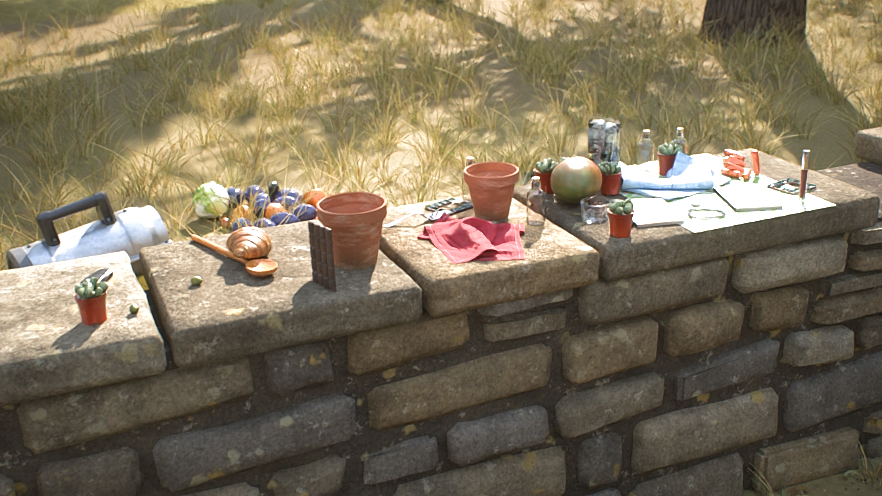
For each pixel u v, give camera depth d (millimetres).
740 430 2361
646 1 10061
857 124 5280
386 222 2203
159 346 1726
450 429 2074
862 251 2367
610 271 2038
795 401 2414
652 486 2330
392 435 2024
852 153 4926
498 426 2083
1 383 1639
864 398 2487
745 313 2287
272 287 1892
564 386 2153
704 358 2283
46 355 1661
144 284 3423
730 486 2416
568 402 2142
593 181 2219
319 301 1826
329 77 6727
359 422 1984
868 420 2560
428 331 1952
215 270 1979
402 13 9842
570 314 2098
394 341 1922
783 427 2455
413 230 2151
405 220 2211
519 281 1960
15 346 1695
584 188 2199
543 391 2136
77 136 5734
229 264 2005
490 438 2079
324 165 5075
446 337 1972
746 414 2358
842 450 2512
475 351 2036
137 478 1829
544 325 2055
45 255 3234
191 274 1963
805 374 2425
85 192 4662
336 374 1930
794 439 2484
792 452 2449
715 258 2146
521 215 2217
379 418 1978
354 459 2007
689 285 2149
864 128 5306
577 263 2002
